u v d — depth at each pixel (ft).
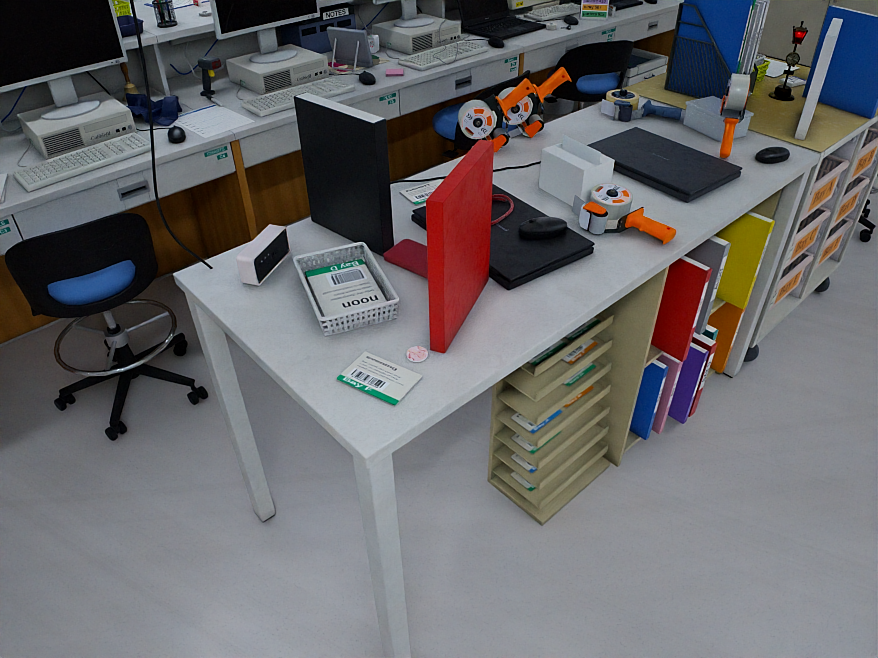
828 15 6.979
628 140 6.334
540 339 4.133
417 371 3.914
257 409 7.788
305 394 3.771
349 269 4.625
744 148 6.420
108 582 6.015
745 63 7.189
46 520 6.552
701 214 5.370
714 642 5.516
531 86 6.047
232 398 5.478
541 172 5.659
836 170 7.124
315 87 8.744
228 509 6.670
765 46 17.656
